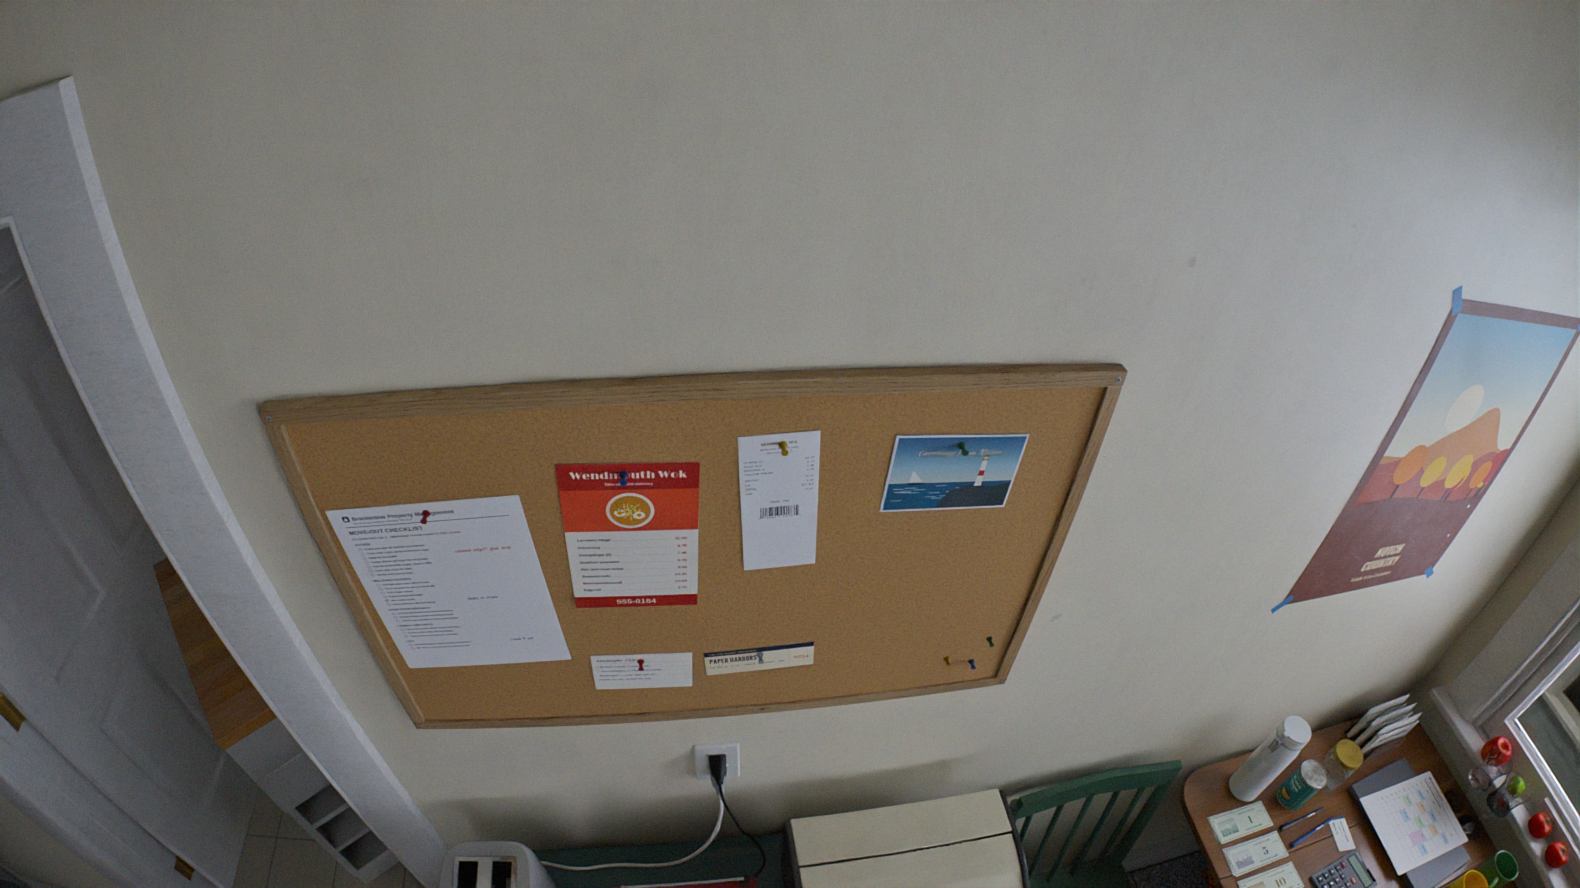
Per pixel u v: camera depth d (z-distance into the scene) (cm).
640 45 50.4
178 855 150.8
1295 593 114.2
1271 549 104.0
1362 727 153.1
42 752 110.8
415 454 68.3
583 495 74.5
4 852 126.1
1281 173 64.0
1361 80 58.0
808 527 82.2
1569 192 69.0
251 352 59.4
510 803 116.1
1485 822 134.5
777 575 86.5
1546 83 58.5
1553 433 103.4
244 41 43.2
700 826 129.8
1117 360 75.9
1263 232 68.2
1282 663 131.1
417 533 74.3
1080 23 53.3
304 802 157.7
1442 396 89.3
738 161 57.4
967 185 61.5
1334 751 141.2
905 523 84.4
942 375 71.7
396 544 74.7
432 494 71.6
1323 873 127.1
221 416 62.7
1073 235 65.9
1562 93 59.4
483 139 52.6
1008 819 117.4
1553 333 85.8
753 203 59.9
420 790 110.6
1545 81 58.3
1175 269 69.7
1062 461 82.3
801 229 62.0
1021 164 60.8
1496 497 111.9
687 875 123.9
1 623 102.2
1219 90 58.0
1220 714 139.6
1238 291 72.5
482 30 47.4
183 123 45.5
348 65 46.6
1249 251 69.4
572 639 88.6
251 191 50.6
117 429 58.7
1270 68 56.9
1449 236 71.4
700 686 98.4
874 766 123.6
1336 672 141.8
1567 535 120.3
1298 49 55.8
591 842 129.4
